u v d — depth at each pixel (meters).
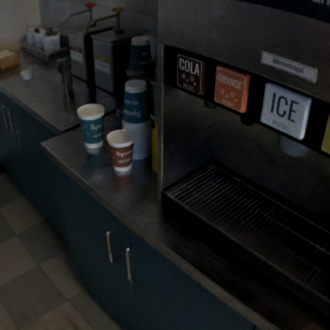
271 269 0.713
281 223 0.868
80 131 1.286
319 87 0.495
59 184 1.294
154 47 1.270
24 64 1.942
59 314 1.624
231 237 0.786
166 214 0.936
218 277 0.767
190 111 0.868
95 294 1.562
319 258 0.766
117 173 1.081
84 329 1.563
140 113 1.058
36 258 1.918
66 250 1.981
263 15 0.514
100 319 1.616
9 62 1.906
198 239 0.863
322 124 0.538
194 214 0.842
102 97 1.526
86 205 1.169
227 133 0.941
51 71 1.818
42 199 1.927
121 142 1.103
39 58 2.010
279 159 0.844
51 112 1.416
